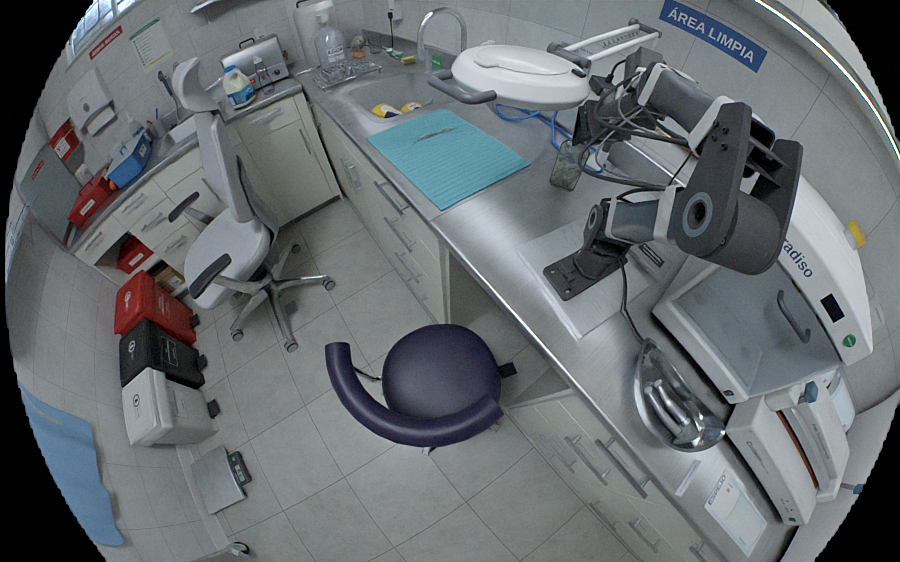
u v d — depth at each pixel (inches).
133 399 25.01
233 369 46.98
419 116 32.04
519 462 41.48
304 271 60.34
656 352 16.04
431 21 37.84
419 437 18.13
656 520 16.57
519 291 19.49
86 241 24.25
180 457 32.11
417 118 31.46
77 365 17.03
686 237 6.90
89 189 23.48
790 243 7.60
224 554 23.85
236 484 33.19
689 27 13.34
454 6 32.05
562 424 24.51
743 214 5.12
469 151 27.73
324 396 46.28
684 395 14.65
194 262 37.15
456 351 30.37
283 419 43.11
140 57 22.91
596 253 17.56
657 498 14.86
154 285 39.65
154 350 32.25
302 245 64.26
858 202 6.93
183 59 31.68
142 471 20.87
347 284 58.93
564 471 35.16
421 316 55.65
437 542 33.69
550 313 18.65
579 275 19.17
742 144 4.54
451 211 23.29
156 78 29.47
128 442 21.56
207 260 37.18
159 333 35.74
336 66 39.92
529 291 19.51
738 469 11.60
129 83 24.55
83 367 18.41
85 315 22.91
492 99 10.01
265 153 47.19
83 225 23.91
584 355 17.07
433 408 27.03
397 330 53.93
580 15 20.60
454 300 38.83
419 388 28.07
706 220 6.00
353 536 33.13
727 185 5.14
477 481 39.75
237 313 53.80
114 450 17.35
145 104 31.08
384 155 27.23
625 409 15.08
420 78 40.38
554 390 25.20
